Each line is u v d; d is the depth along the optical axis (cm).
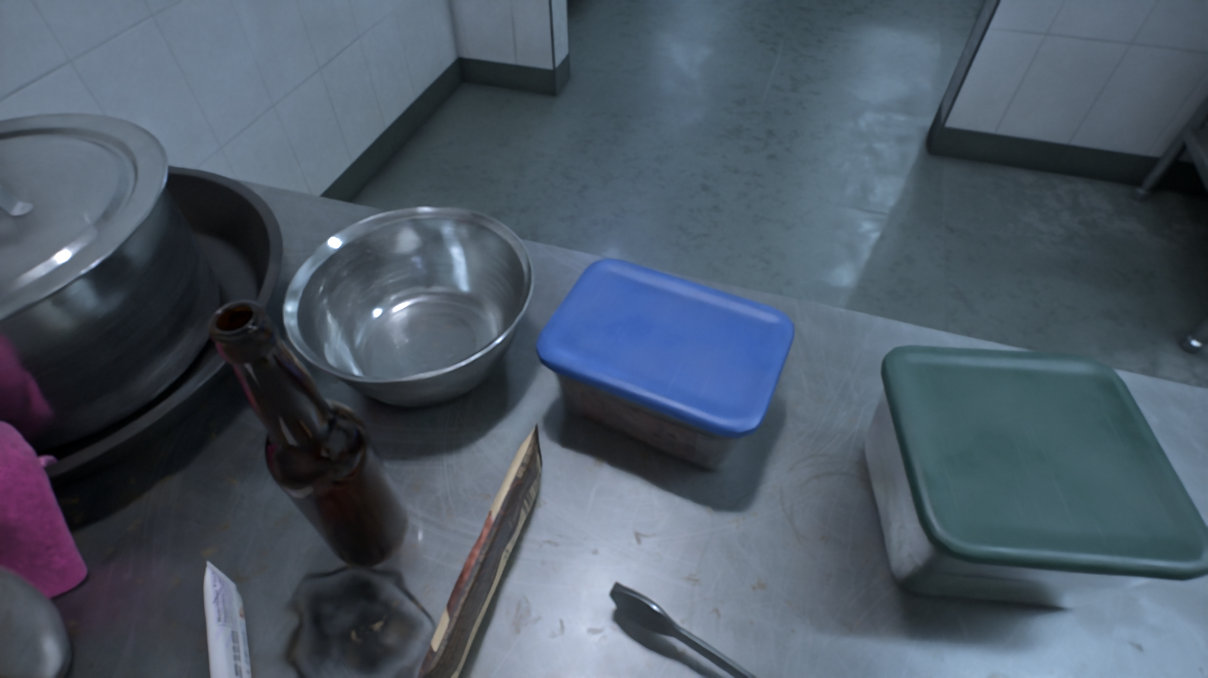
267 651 42.5
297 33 162.9
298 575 45.8
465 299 62.8
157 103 131.8
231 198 66.9
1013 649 41.1
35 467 43.5
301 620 43.7
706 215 189.9
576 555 46.1
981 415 41.1
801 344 58.2
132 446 50.7
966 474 38.4
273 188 76.7
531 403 54.9
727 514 47.8
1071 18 168.4
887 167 202.8
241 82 150.3
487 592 41.2
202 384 49.7
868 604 43.2
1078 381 42.6
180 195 69.6
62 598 45.3
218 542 47.6
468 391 54.6
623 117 227.1
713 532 46.9
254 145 158.5
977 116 193.7
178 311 54.6
